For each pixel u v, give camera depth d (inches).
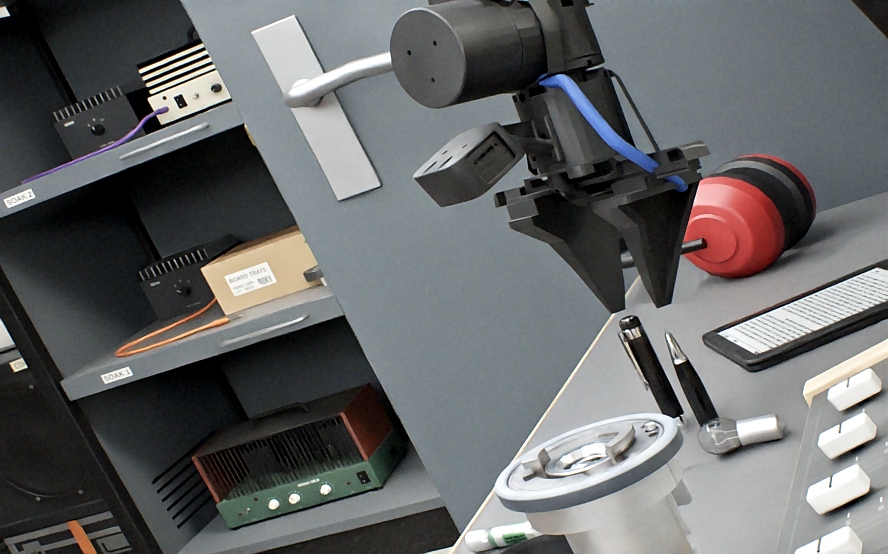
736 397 36.50
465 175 32.32
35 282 127.58
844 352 36.65
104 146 132.78
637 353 35.28
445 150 33.75
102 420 128.73
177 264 135.03
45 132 136.62
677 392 38.74
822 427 28.59
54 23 139.87
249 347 145.27
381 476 126.16
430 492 119.79
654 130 56.08
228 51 58.33
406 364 60.65
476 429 60.88
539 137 34.27
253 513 128.97
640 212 34.09
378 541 121.30
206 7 57.99
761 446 32.56
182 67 124.44
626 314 49.13
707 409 34.90
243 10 57.75
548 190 35.50
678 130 55.91
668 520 23.85
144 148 112.57
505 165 32.88
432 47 32.52
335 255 59.90
